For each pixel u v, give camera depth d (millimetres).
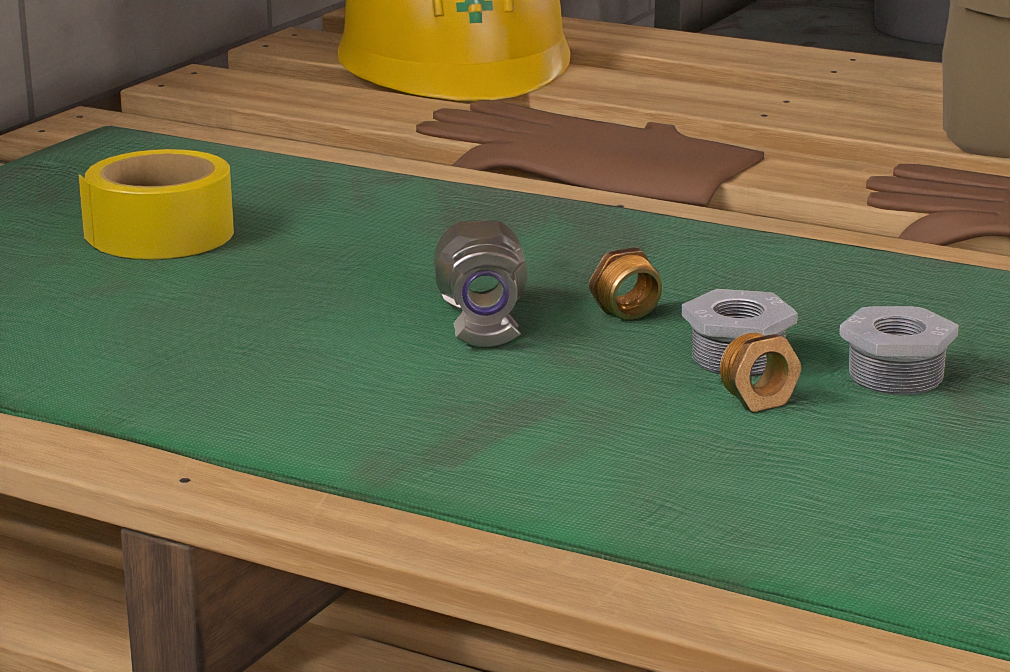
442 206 1688
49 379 1367
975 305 1480
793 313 1371
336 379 1367
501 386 1356
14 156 1886
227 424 1300
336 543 1166
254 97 2000
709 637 1069
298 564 1176
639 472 1236
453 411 1319
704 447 1269
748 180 1756
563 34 2123
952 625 1069
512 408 1323
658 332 1439
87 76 2181
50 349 1415
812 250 1589
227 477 1243
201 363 1392
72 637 1326
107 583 1390
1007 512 1184
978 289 1510
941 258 1579
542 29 2052
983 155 1815
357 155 1828
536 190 1735
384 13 2033
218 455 1260
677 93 2003
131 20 2228
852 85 2032
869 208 1691
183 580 1224
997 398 1332
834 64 2096
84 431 1305
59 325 1457
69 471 1252
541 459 1252
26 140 1876
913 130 1885
